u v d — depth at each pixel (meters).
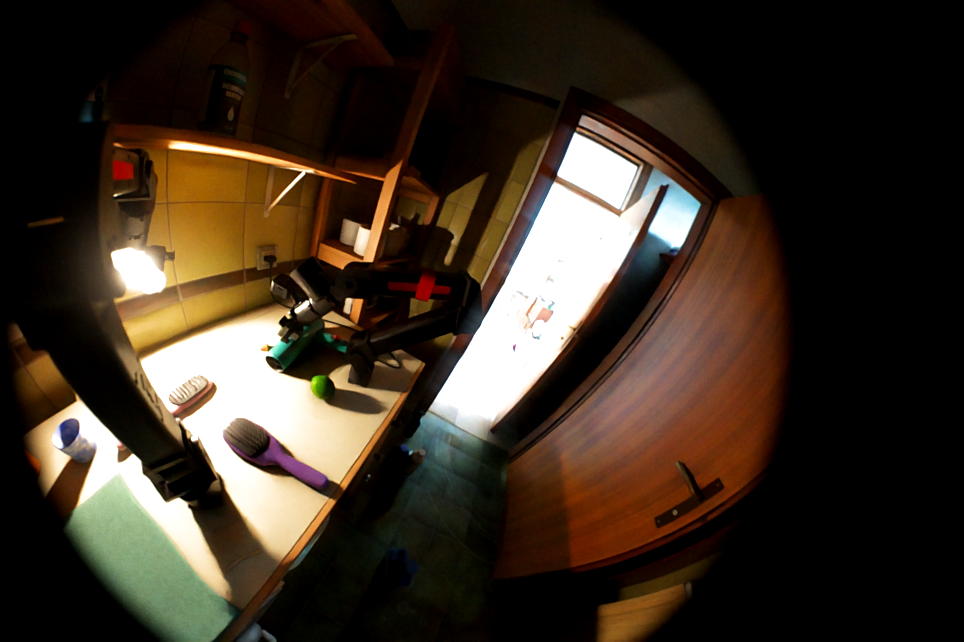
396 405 0.521
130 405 0.103
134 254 0.212
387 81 0.513
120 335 0.096
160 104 0.157
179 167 0.263
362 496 0.990
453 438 1.508
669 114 0.327
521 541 0.764
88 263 0.052
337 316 0.775
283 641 0.329
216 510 0.211
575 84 0.479
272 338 0.565
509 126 0.686
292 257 0.705
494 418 1.814
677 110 0.293
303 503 0.276
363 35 0.237
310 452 0.354
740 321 0.258
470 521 1.001
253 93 0.288
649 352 0.666
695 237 0.502
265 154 0.270
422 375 1.420
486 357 2.733
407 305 1.261
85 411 0.178
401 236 0.827
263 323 0.603
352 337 0.496
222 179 0.361
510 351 2.847
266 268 0.614
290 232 0.640
